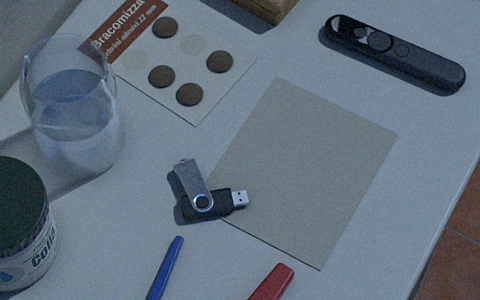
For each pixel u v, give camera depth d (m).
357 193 0.834
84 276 0.795
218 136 0.860
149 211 0.824
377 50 0.893
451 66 0.885
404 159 0.852
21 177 0.752
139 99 0.877
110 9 0.924
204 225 0.818
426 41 0.913
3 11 0.832
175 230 0.816
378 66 0.899
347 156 0.851
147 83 0.884
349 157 0.851
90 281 0.793
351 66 0.898
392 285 0.796
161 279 0.787
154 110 0.871
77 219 0.819
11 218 0.735
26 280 0.777
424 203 0.832
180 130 0.862
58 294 0.787
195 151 0.852
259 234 0.814
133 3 0.927
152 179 0.838
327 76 0.892
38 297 0.785
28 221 0.734
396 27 0.920
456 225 1.717
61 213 0.821
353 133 0.863
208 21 0.919
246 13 0.925
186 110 0.871
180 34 0.911
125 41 0.906
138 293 0.788
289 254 0.806
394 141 0.861
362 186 0.838
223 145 0.856
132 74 0.888
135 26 0.914
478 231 1.712
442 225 0.823
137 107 0.873
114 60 0.895
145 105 0.874
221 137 0.859
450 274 1.672
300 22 0.921
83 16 0.920
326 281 0.796
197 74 0.890
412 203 0.832
